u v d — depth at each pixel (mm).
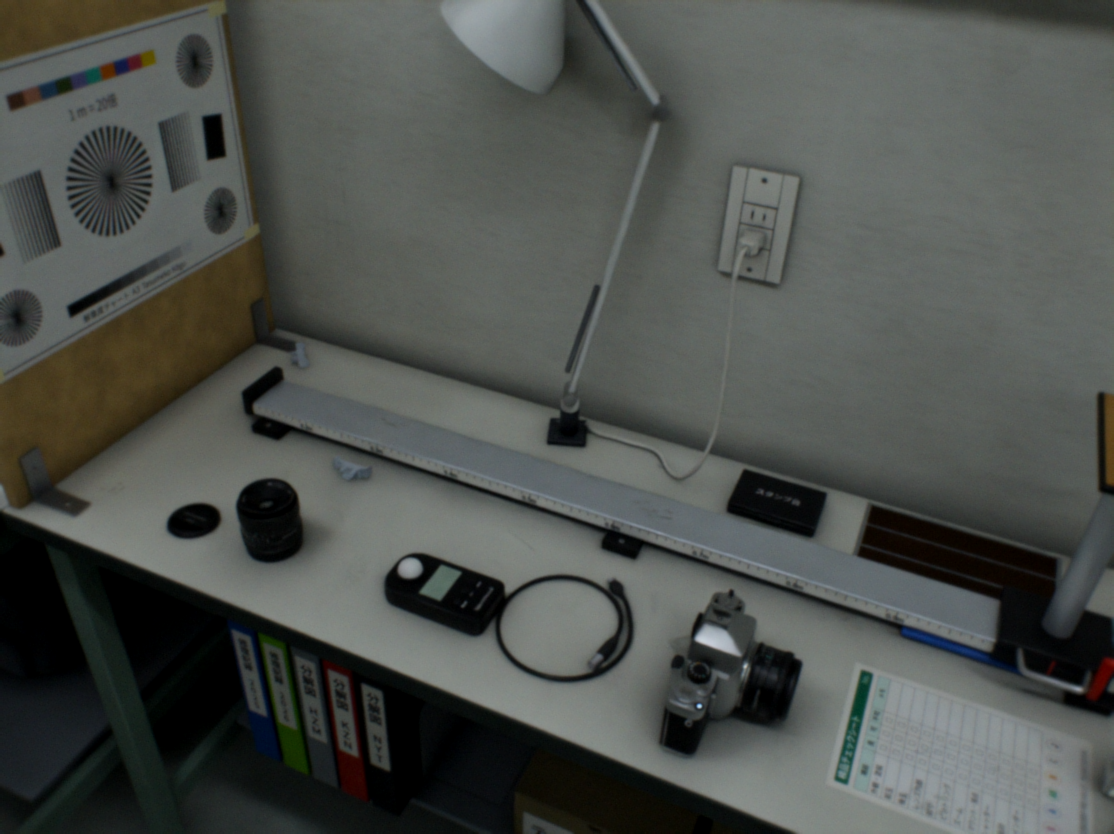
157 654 1621
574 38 1006
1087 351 955
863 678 915
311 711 1341
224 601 967
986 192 917
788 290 1053
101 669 1224
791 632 959
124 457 1145
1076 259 915
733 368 1133
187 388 1258
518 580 1004
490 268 1204
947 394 1039
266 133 1240
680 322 1131
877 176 951
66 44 959
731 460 1184
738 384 1142
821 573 986
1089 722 883
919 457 1093
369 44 1110
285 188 1275
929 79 887
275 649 1294
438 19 1058
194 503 1074
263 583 987
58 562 1121
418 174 1175
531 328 1226
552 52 917
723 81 965
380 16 1085
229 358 1320
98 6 982
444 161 1150
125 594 1655
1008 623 921
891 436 1094
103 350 1110
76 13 961
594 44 1000
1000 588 1020
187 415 1218
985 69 864
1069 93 846
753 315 1087
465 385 1297
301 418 1173
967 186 921
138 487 1102
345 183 1229
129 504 1078
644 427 1234
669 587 1003
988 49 854
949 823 795
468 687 889
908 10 865
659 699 886
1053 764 845
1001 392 1013
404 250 1246
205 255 1222
